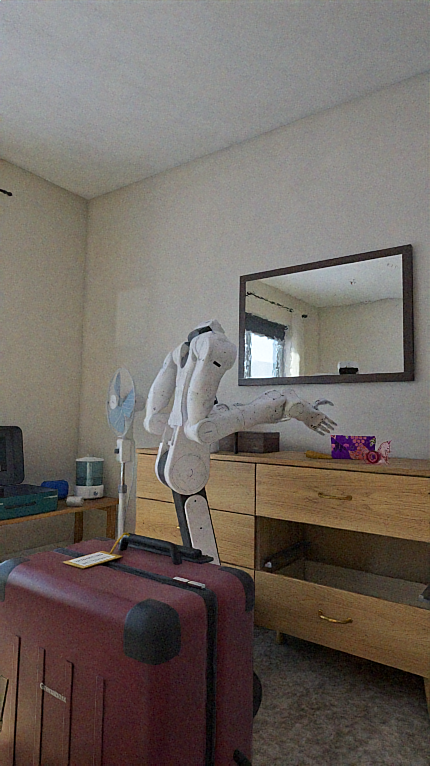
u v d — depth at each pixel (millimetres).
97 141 2817
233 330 2726
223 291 2787
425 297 2132
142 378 3118
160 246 3111
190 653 656
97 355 3393
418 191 2184
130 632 628
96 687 656
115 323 3308
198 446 1693
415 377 2132
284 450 2482
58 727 698
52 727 706
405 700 1704
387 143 2285
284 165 2609
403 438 2142
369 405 2242
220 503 2091
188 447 1680
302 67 2194
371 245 2293
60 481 3007
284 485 1918
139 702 613
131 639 625
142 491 2367
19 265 3107
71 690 686
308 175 2519
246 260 2709
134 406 2611
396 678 1849
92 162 3053
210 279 2850
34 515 2530
